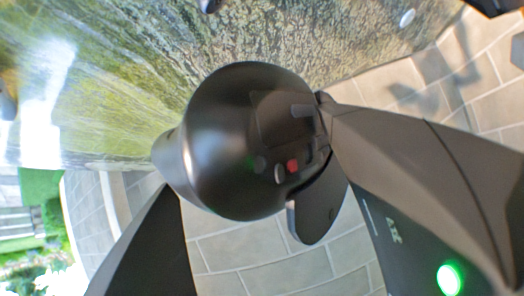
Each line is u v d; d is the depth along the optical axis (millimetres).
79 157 291
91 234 1043
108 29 119
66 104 152
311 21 264
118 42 146
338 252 621
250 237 707
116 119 281
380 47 415
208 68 299
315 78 513
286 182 52
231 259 717
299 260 653
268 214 57
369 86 640
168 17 161
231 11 197
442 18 243
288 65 394
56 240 2173
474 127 427
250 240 706
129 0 106
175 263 58
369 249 589
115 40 140
